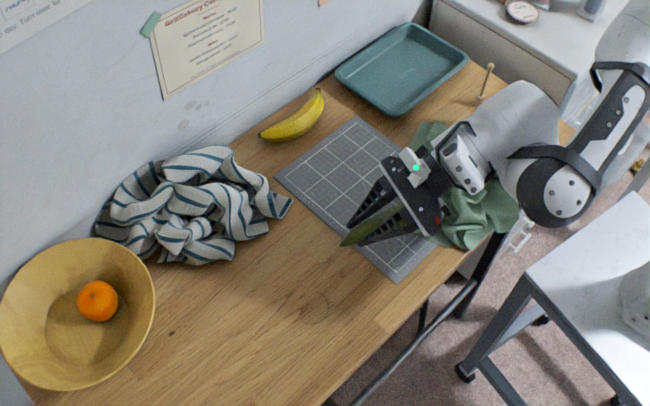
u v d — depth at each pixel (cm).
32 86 67.9
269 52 99.8
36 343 81.8
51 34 65.4
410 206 81.6
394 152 107.1
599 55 76.5
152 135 90.7
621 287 114.2
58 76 70.1
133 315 85.4
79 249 87.8
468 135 78.2
